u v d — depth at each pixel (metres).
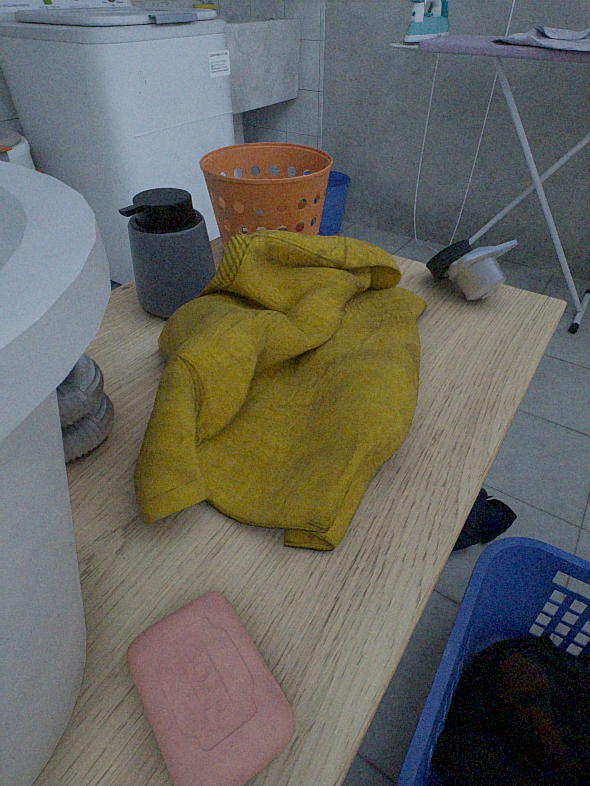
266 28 1.997
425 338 0.531
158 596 0.307
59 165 1.746
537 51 1.400
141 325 0.549
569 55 1.365
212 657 0.253
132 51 1.424
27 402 0.097
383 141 2.282
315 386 0.408
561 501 1.212
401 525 0.347
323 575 0.318
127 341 0.524
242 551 0.331
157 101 1.555
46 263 0.112
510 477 1.270
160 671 0.249
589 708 0.741
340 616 0.297
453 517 0.353
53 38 1.416
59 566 0.187
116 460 0.394
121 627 0.292
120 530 0.343
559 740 0.669
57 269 0.110
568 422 1.431
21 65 1.563
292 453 0.375
